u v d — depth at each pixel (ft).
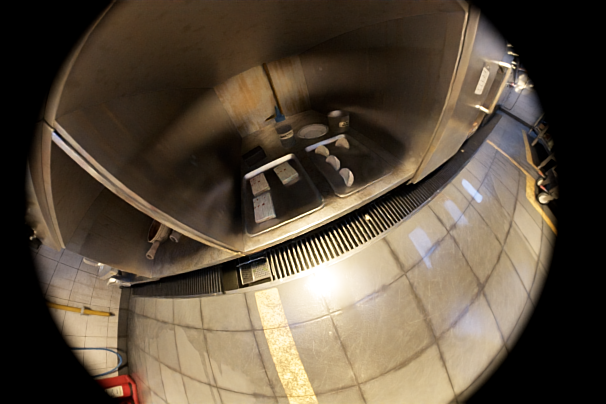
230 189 1.208
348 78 1.064
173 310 1.237
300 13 0.266
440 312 0.482
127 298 1.426
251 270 2.160
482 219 0.638
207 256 1.041
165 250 1.279
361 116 1.291
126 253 0.829
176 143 0.595
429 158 0.717
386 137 1.088
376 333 0.679
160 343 0.764
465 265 0.569
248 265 2.240
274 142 1.947
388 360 0.433
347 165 1.191
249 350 0.828
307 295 1.149
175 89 0.599
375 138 1.267
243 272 2.073
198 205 0.671
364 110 1.180
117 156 0.205
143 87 0.259
